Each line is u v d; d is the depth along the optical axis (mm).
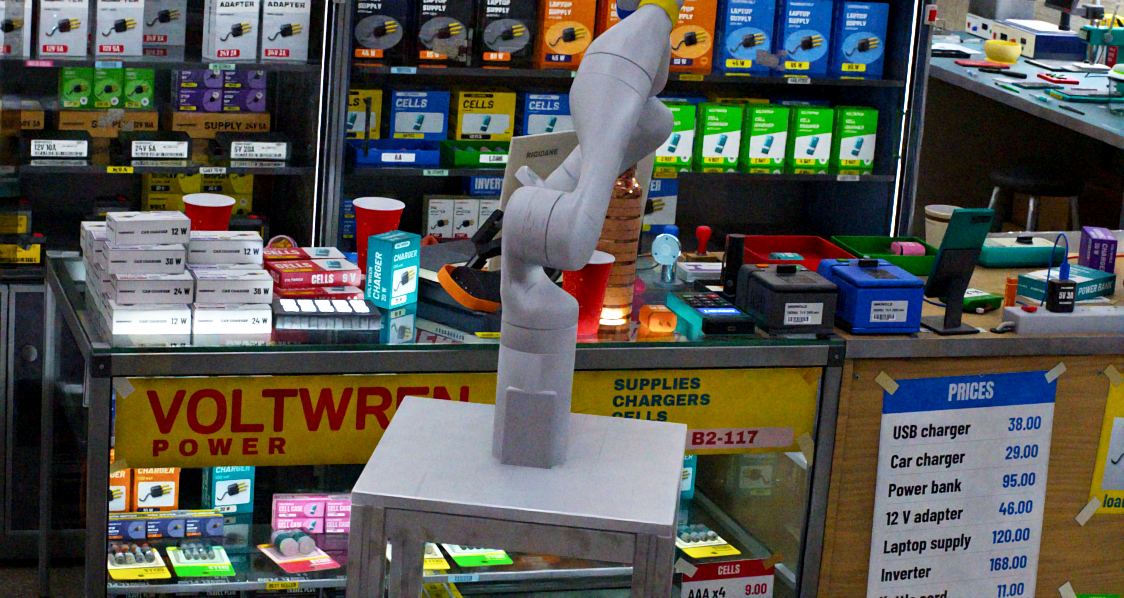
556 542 2798
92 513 3277
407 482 2850
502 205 3483
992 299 3807
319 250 3649
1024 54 7914
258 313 3351
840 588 3685
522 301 2900
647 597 2807
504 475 2903
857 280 3577
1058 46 7878
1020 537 3763
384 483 2839
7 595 4734
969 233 3620
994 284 3997
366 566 2833
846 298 3608
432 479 2867
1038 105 6937
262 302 3377
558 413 2938
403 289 3560
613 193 3500
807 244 4087
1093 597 3836
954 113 7990
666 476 2945
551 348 2910
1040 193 7204
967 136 8026
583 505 2817
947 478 3693
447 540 2810
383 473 2875
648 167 3706
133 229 3350
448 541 2810
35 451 4816
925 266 4010
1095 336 3698
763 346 3527
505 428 2933
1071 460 3757
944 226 4100
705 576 3601
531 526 2796
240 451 3328
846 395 3595
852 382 3600
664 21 3002
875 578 3698
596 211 2896
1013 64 7734
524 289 2907
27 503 4838
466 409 3156
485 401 3421
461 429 3069
